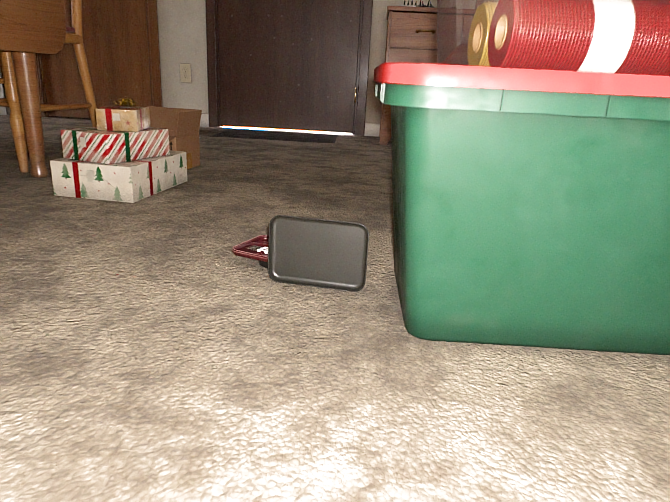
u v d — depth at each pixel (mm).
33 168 1637
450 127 612
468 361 686
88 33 3281
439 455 511
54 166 1408
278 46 3219
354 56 3204
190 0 3175
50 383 592
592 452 525
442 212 655
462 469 494
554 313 707
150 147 1515
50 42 1516
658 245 660
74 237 1093
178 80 3329
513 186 637
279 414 560
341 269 896
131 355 659
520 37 636
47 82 3396
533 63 661
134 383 601
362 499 453
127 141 1432
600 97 569
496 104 575
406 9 2688
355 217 1371
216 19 3198
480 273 687
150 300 818
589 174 627
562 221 653
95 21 3255
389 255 1085
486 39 737
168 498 442
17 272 899
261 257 953
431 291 702
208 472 473
